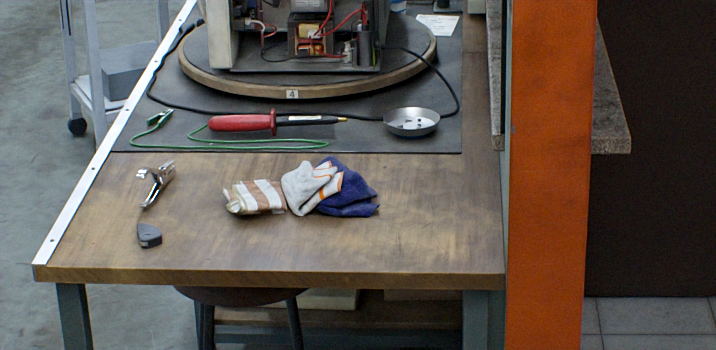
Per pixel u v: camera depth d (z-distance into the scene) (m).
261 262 2.178
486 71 2.929
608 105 2.340
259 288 2.647
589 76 1.964
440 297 3.513
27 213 4.421
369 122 2.678
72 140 4.963
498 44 2.634
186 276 2.168
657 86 3.569
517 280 2.106
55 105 5.283
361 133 2.630
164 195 2.411
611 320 3.725
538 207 2.053
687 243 3.748
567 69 1.962
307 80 2.765
